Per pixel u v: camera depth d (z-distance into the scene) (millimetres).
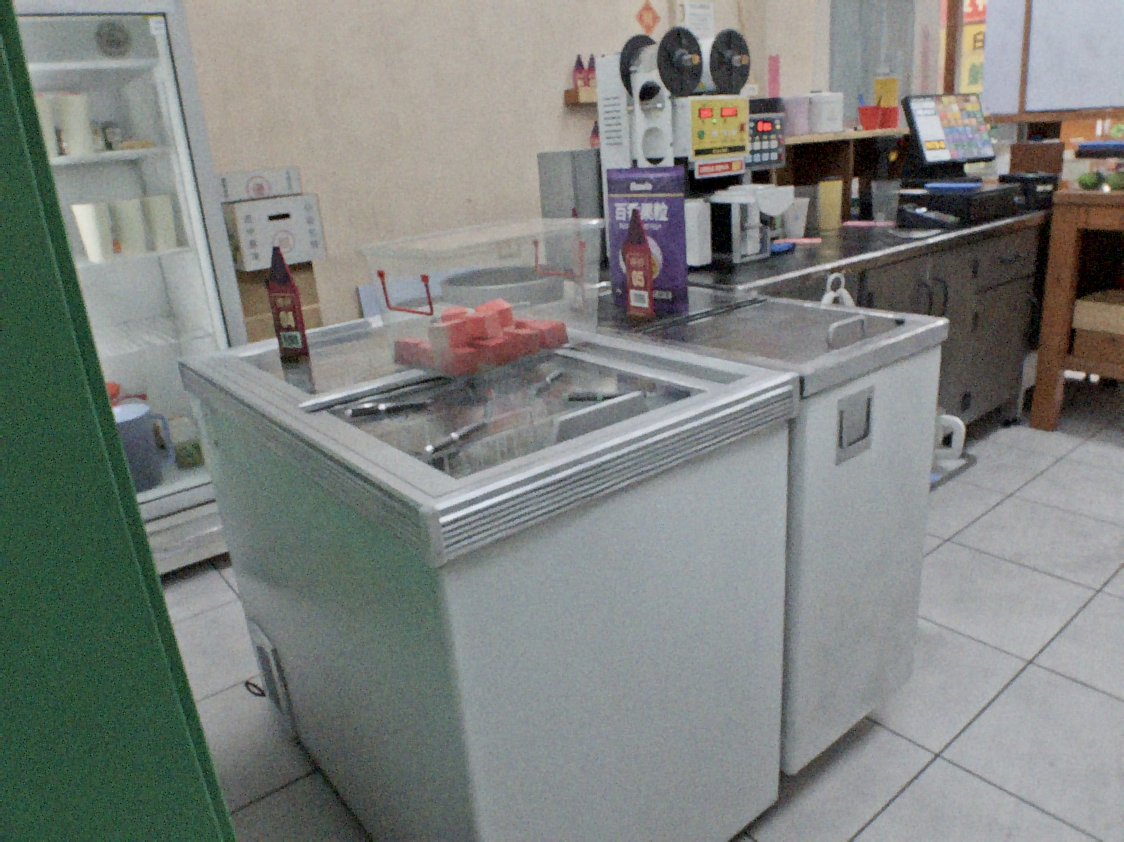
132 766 292
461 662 882
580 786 1055
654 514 1028
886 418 1330
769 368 1196
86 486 263
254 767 1654
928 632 1914
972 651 1829
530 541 906
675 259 1580
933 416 1435
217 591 2371
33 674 264
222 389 1342
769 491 1175
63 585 265
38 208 238
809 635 1326
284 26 3013
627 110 2133
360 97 3259
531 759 985
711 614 1152
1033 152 3093
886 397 1315
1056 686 1687
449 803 1005
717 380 1202
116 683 283
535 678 959
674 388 1270
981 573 2138
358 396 1254
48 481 256
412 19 3321
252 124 3023
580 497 935
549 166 2302
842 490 1291
